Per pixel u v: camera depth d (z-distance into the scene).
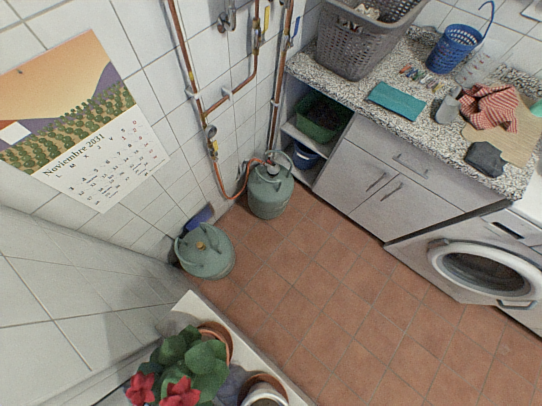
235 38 0.676
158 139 0.689
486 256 0.972
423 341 1.363
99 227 0.739
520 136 0.839
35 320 0.291
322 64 0.968
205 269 1.091
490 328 1.398
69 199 0.586
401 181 1.042
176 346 0.332
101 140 0.548
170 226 1.127
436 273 1.368
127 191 0.727
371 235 1.618
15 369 0.224
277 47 0.870
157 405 0.351
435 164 0.873
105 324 0.397
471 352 1.345
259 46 0.713
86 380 0.291
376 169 1.089
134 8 0.432
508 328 1.400
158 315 0.610
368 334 1.372
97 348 0.333
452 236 1.073
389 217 1.285
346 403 1.239
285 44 0.827
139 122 0.599
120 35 0.442
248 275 1.494
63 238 0.560
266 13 0.613
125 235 0.879
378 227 1.427
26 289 0.324
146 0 0.439
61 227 0.608
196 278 1.481
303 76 0.957
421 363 1.319
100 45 0.426
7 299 0.285
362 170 1.156
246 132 1.119
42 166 0.481
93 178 0.598
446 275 1.258
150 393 0.272
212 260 1.089
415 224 1.187
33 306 0.308
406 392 1.263
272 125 1.242
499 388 1.279
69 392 0.261
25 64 0.364
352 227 1.639
